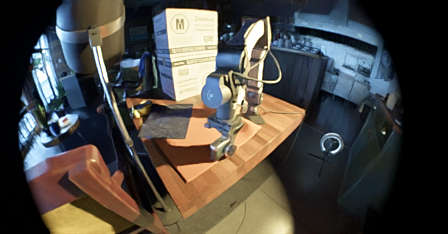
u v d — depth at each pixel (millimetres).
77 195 189
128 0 2322
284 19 3643
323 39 2895
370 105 2065
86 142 1589
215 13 725
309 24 2721
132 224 449
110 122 1263
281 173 1258
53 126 942
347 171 993
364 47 1972
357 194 665
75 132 1828
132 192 691
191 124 642
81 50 328
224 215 949
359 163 793
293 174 1233
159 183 1183
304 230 775
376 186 522
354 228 525
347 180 880
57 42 2896
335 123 1973
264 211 962
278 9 3606
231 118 378
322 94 3155
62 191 159
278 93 2427
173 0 3026
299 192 1061
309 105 2059
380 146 513
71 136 1732
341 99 2965
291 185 1133
